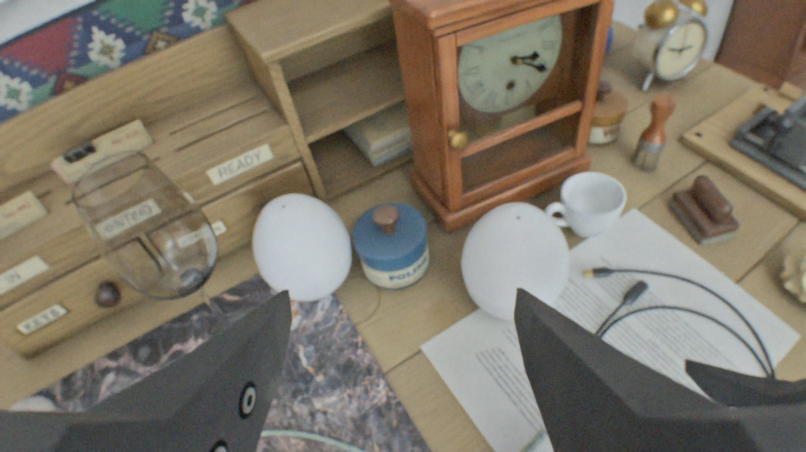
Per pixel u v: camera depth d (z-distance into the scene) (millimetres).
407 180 590
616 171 548
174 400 74
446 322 442
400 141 601
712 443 52
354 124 610
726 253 446
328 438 375
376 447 368
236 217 511
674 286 430
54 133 477
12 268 407
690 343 389
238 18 489
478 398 387
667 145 567
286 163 509
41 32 429
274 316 109
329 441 373
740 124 553
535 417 369
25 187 483
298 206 414
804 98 458
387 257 435
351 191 588
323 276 427
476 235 387
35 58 440
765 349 368
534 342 108
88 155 472
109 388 436
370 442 372
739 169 504
